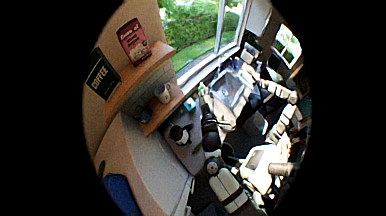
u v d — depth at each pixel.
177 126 0.582
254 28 0.748
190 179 0.553
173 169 0.465
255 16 0.581
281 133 0.278
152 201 0.149
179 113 0.861
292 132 0.746
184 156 0.687
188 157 0.683
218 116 0.836
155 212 0.128
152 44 0.280
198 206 1.007
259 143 1.461
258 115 1.300
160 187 0.229
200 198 1.092
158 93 0.442
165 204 0.168
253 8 0.501
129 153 0.214
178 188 0.325
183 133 0.579
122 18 0.098
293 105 0.194
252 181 0.257
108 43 0.109
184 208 0.213
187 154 0.694
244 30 0.912
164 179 0.297
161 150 0.527
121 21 0.103
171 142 0.740
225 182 0.133
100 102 0.179
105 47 0.106
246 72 1.119
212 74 1.080
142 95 0.420
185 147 0.721
